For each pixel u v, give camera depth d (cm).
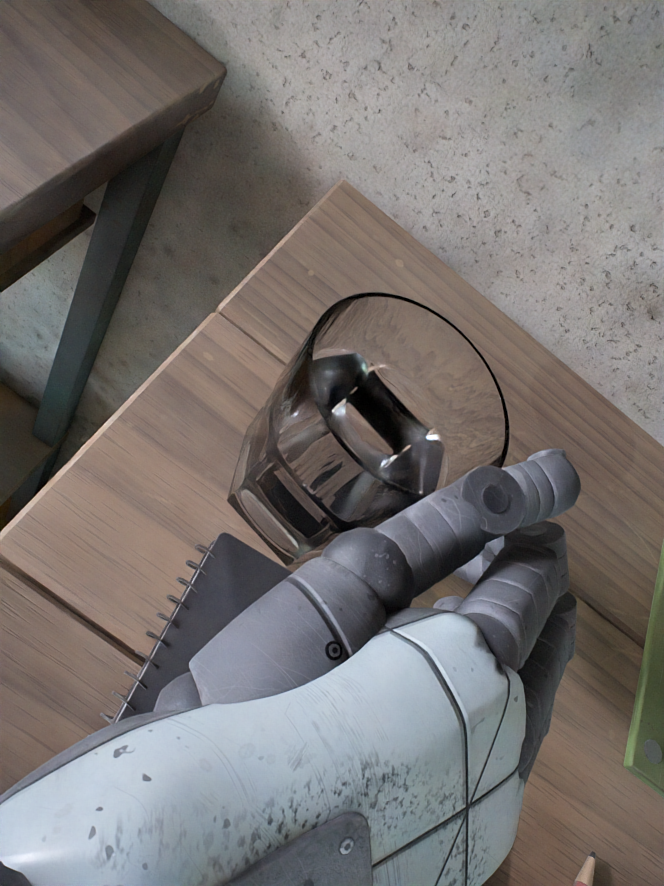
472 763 13.7
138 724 12.4
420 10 39.6
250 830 11.4
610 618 40.5
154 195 55.2
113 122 39.7
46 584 27.4
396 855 13.0
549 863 31.7
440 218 47.6
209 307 63.1
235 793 11.5
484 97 41.2
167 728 12.2
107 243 58.2
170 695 13.4
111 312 67.9
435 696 13.3
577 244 44.7
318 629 13.6
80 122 38.6
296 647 13.3
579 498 43.6
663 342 46.6
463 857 14.1
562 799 33.5
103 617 27.7
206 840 11.1
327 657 13.4
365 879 12.5
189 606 28.2
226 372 35.6
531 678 16.4
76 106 39.0
